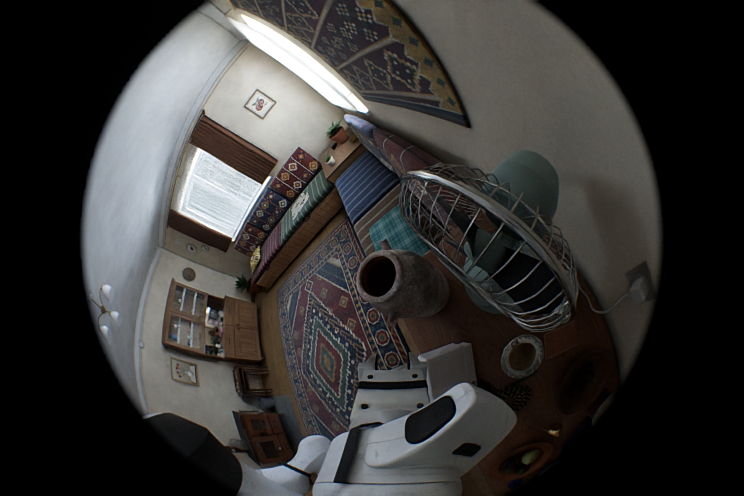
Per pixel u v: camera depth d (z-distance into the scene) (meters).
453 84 0.250
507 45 0.077
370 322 1.482
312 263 2.351
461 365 0.294
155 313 1.245
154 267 1.608
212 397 1.238
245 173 2.018
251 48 0.900
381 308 0.299
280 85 1.468
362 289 0.304
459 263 0.456
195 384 1.148
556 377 0.166
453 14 0.079
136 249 0.893
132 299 0.734
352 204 1.552
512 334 0.299
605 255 0.122
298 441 1.263
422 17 0.116
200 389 1.167
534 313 0.152
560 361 0.181
